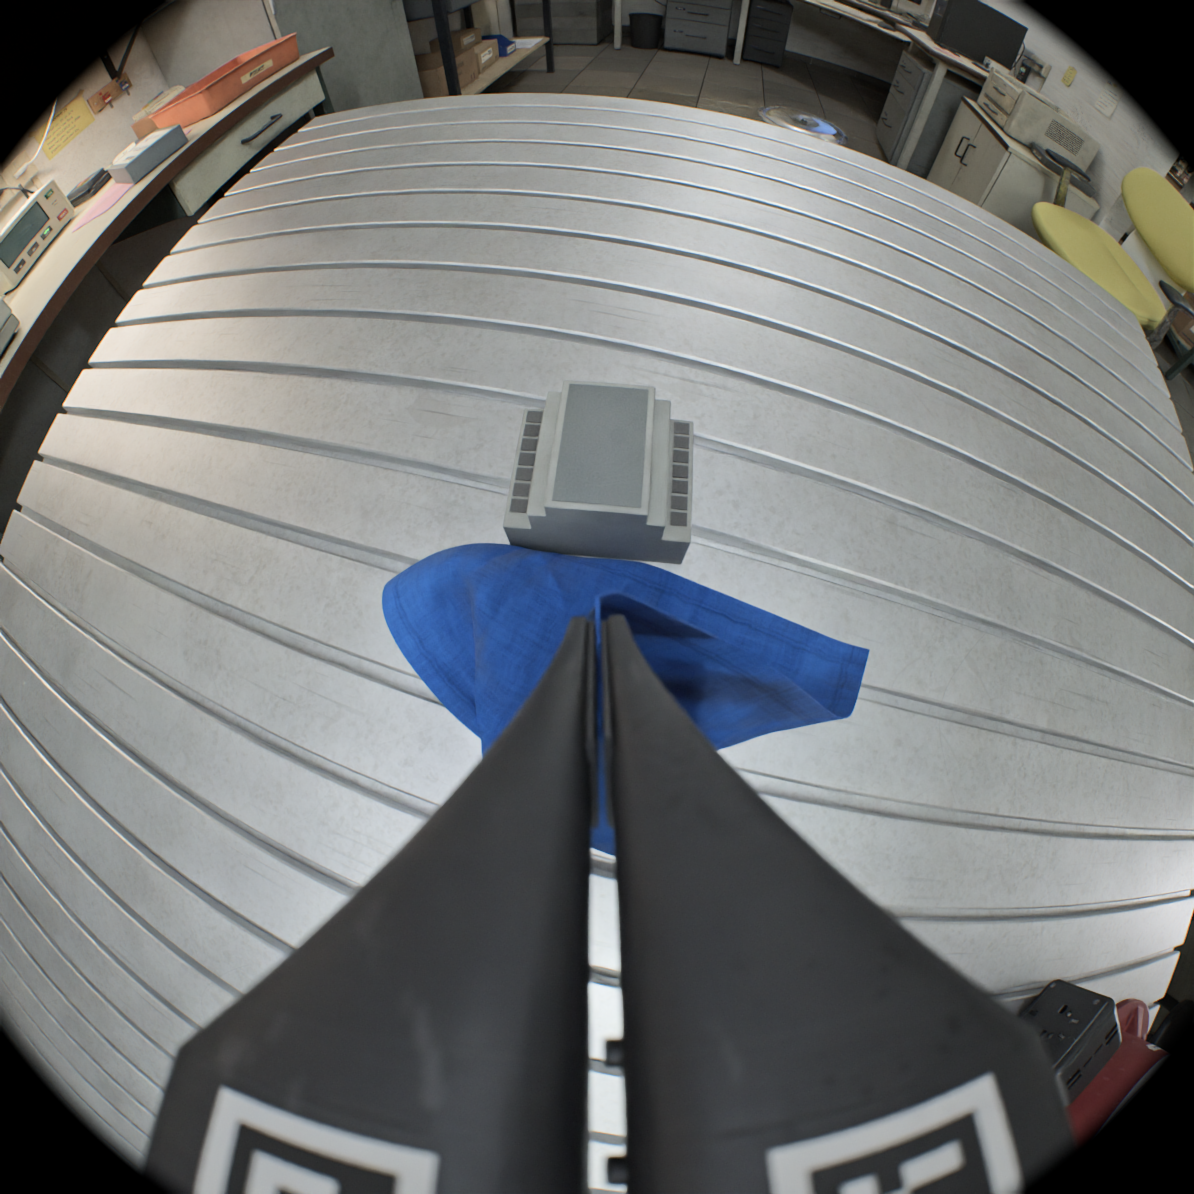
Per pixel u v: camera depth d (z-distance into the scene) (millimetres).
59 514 300
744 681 195
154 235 826
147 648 267
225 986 212
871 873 231
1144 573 276
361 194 395
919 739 250
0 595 280
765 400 308
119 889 219
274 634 282
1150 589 272
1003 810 235
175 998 199
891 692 263
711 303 333
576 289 336
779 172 395
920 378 323
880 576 276
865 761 248
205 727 254
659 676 195
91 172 499
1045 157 781
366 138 441
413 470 310
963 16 722
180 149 436
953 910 231
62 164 396
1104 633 263
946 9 735
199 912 221
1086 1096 116
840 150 424
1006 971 203
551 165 395
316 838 239
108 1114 135
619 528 240
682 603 271
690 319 327
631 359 317
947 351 327
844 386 313
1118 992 176
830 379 314
